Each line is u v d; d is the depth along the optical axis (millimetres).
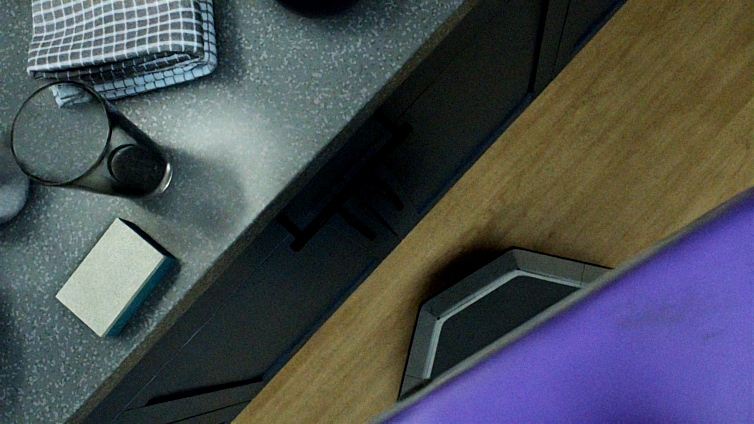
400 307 1596
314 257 1105
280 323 1244
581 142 1596
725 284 239
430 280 1596
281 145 720
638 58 1608
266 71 736
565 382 241
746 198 261
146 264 688
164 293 713
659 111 1583
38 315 729
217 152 729
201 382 1122
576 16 1261
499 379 245
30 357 723
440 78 920
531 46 1203
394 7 727
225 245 712
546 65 1363
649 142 1575
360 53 724
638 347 240
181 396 1073
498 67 1136
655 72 1598
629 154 1577
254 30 745
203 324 900
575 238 1565
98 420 851
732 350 235
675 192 1550
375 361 1584
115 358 709
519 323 1309
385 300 1603
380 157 816
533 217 1585
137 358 734
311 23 737
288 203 818
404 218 1369
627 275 250
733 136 1551
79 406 708
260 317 1114
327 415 1580
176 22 681
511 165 1611
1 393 721
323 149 715
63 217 742
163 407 1026
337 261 1239
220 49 747
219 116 735
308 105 723
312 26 736
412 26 721
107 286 690
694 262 242
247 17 749
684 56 1594
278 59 736
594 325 243
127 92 746
